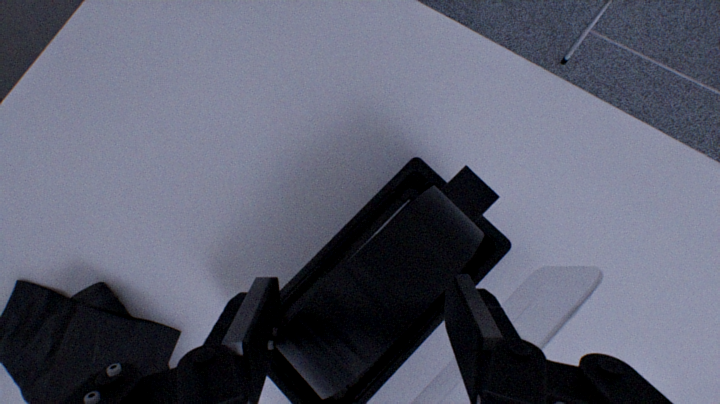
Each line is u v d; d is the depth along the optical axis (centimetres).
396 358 34.1
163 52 43.3
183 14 44.0
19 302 38.8
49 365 36.1
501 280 37.7
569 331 36.6
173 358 37.7
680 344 36.0
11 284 39.6
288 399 34.0
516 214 38.7
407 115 40.9
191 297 38.7
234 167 40.7
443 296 36.2
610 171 39.0
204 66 42.8
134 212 40.4
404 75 41.6
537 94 40.7
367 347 10.9
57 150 41.9
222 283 38.8
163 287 38.9
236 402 7.3
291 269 38.7
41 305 38.7
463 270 37.7
